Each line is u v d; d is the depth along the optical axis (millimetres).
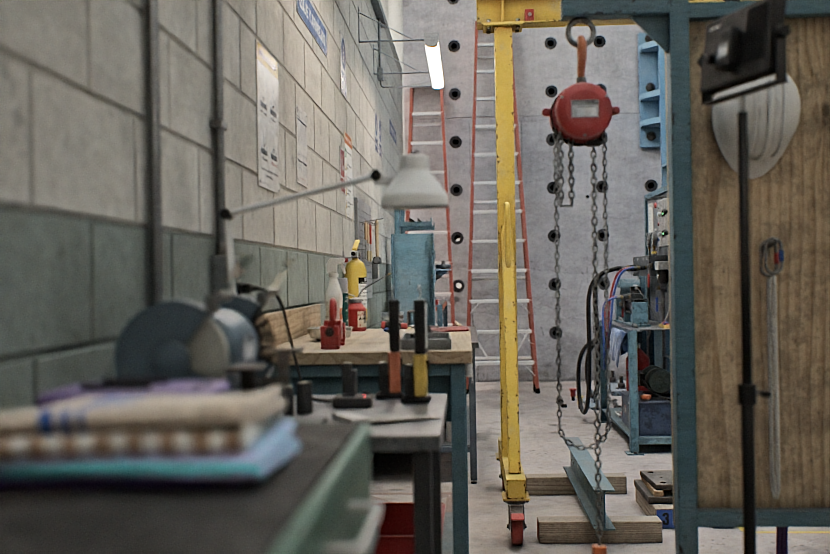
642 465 5288
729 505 2473
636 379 5612
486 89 9613
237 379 1486
